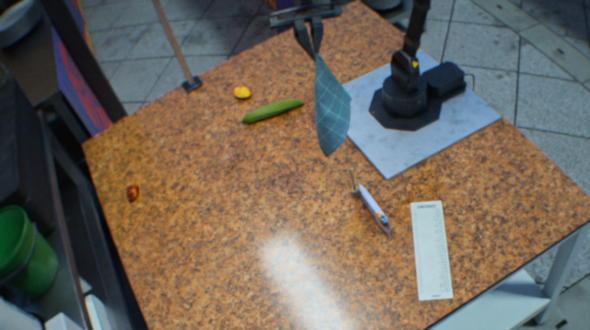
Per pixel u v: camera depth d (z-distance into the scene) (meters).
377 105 1.502
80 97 1.877
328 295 1.265
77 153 1.911
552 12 2.762
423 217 1.333
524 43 2.638
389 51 1.647
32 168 1.255
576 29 2.672
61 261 1.211
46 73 1.647
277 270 1.313
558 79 2.486
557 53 2.581
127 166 1.555
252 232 1.375
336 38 1.712
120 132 1.637
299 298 1.270
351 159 1.447
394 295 1.245
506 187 1.348
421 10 1.211
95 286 1.600
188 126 1.597
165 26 1.445
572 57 2.558
